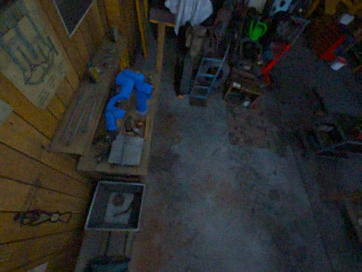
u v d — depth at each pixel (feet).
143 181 6.264
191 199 7.599
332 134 9.577
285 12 11.954
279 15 12.019
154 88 6.649
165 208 7.186
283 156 9.937
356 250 8.035
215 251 6.784
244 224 7.544
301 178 9.428
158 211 7.071
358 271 7.572
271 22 13.425
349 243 8.135
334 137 9.486
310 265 7.274
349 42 14.547
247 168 9.015
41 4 2.836
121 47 5.499
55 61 3.360
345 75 16.633
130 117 5.870
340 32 14.590
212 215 7.447
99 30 5.232
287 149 10.272
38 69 2.935
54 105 3.517
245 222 7.596
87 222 4.948
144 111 6.083
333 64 16.666
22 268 3.182
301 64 15.871
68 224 4.809
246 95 11.978
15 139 2.660
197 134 9.426
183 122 9.634
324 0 20.628
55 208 4.045
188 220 7.142
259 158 9.503
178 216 7.138
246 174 8.822
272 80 13.570
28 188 3.079
